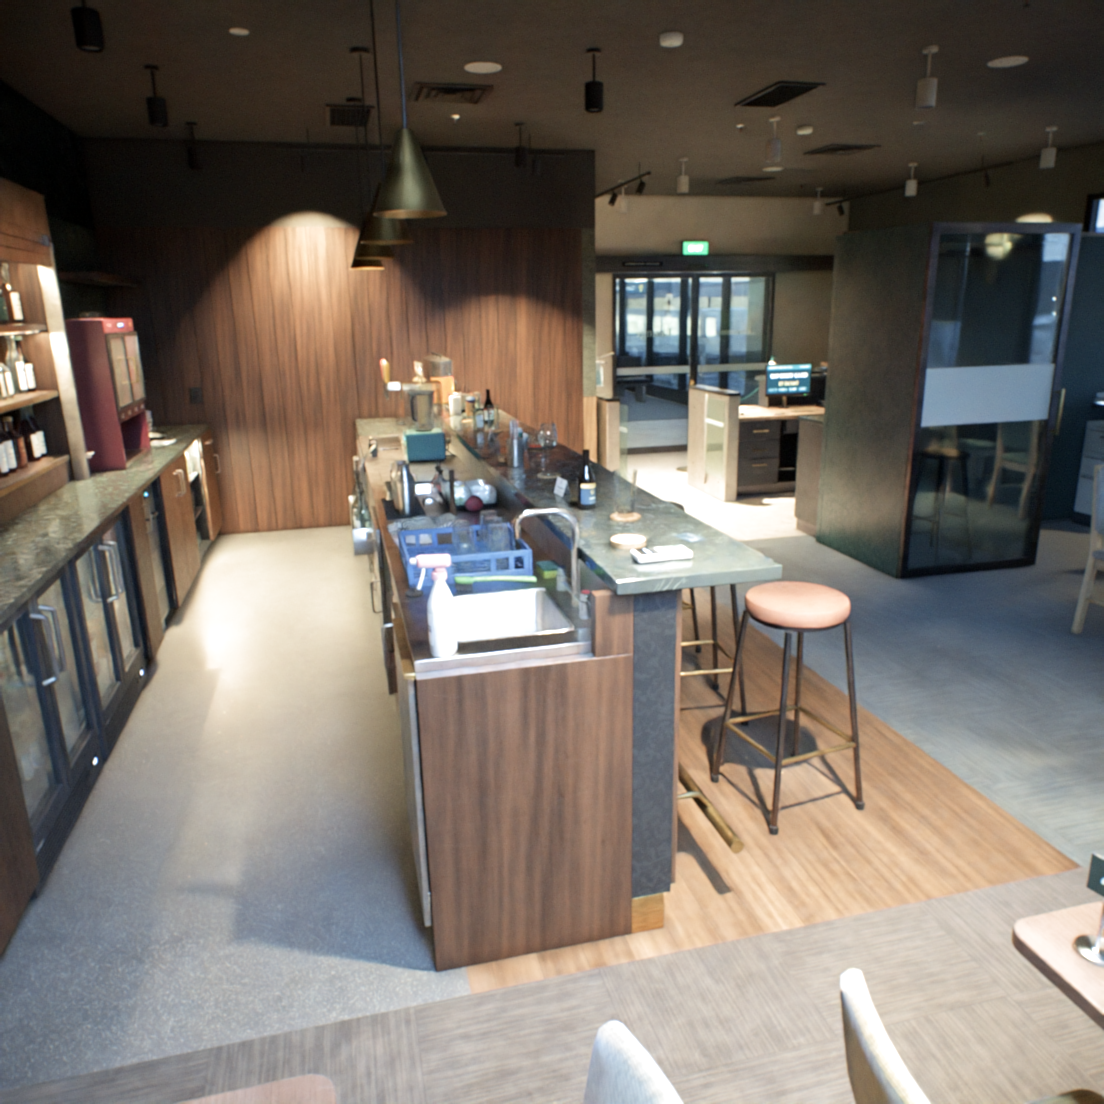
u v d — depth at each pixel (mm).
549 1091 1983
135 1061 2085
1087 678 4095
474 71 4656
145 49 4189
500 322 7227
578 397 7563
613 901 2431
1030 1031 2120
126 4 3586
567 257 7224
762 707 3864
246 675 4321
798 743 3366
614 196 8427
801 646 3194
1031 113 6006
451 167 6819
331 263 6784
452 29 3984
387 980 2323
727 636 4707
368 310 6944
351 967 2372
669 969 2342
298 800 3196
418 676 2125
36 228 4059
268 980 2332
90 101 5162
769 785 3233
